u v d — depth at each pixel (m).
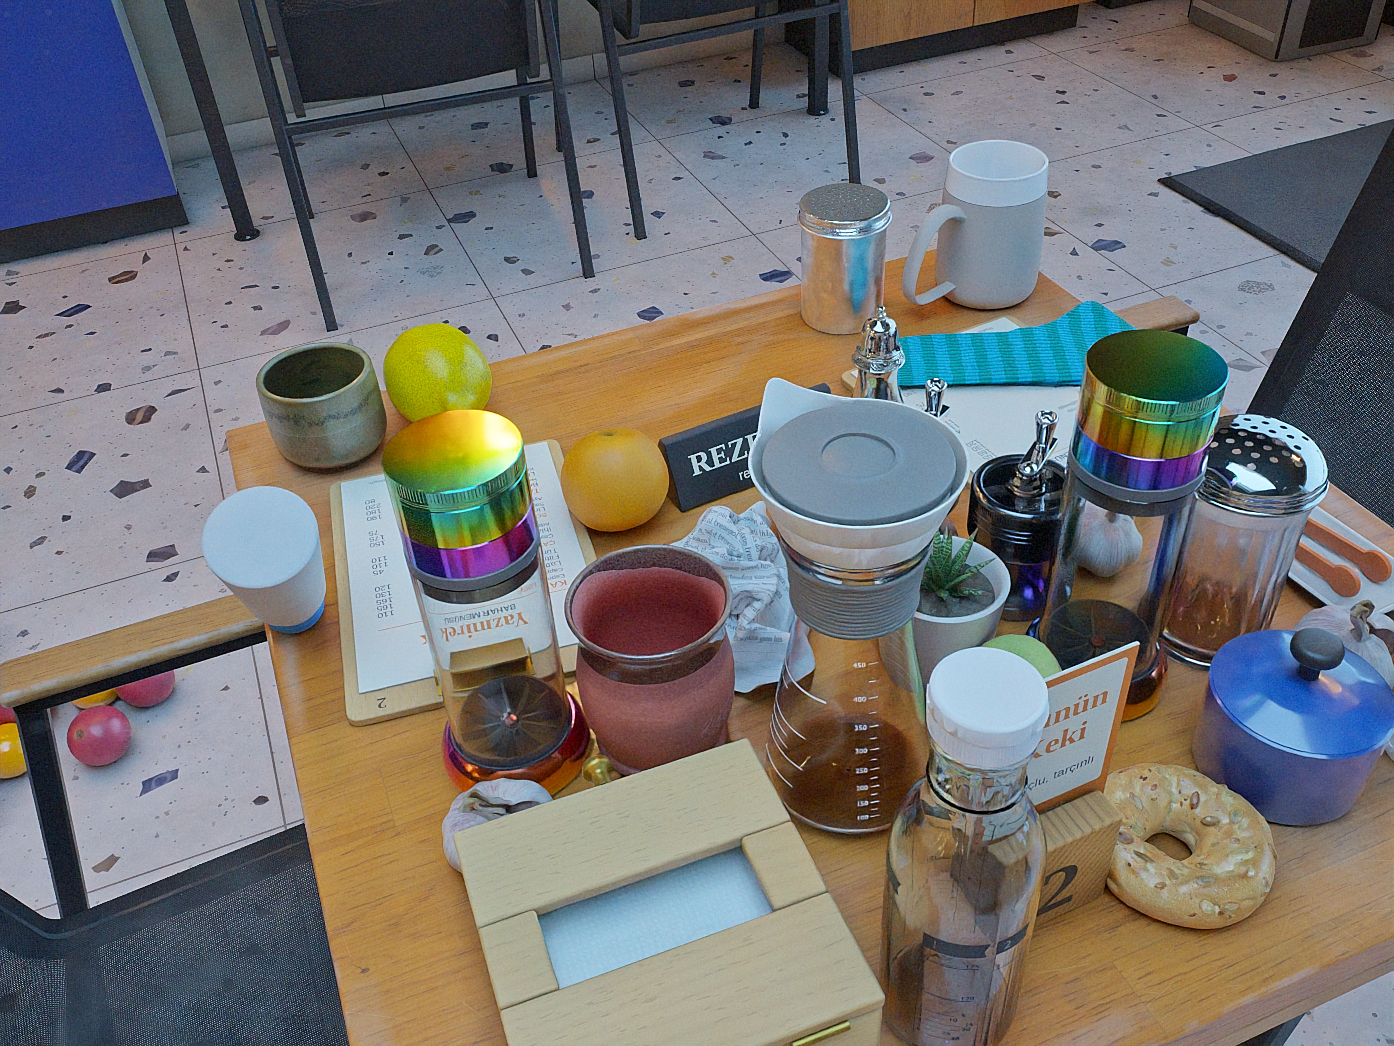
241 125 3.277
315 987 0.933
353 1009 0.578
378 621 0.768
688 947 0.518
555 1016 0.497
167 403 2.371
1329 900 0.593
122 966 0.962
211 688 1.783
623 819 0.569
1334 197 2.737
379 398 0.898
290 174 2.402
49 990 0.946
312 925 0.971
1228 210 2.719
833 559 0.524
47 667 0.897
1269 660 0.624
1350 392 1.169
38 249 2.877
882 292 1.008
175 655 0.912
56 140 2.706
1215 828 0.599
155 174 2.822
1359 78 3.253
